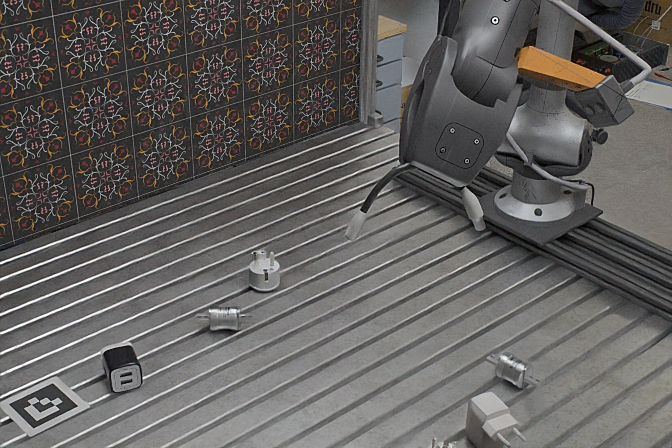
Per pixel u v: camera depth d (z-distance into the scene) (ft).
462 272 4.360
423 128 3.027
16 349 3.837
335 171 5.090
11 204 4.372
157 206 4.774
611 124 3.167
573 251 4.338
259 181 4.991
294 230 4.598
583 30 15.585
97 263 4.334
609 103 3.128
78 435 3.424
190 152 4.912
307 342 3.877
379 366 3.757
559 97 4.292
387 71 10.404
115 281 4.218
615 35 14.687
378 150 5.306
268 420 3.501
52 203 4.506
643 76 3.205
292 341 3.881
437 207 4.788
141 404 3.563
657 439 3.438
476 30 3.076
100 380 3.705
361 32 5.354
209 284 4.213
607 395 3.632
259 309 4.059
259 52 4.957
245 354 3.820
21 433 3.424
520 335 3.952
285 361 3.806
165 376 3.692
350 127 5.536
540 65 3.095
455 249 4.471
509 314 4.065
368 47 5.352
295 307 4.086
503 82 3.074
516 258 4.411
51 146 4.392
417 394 3.629
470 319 4.019
